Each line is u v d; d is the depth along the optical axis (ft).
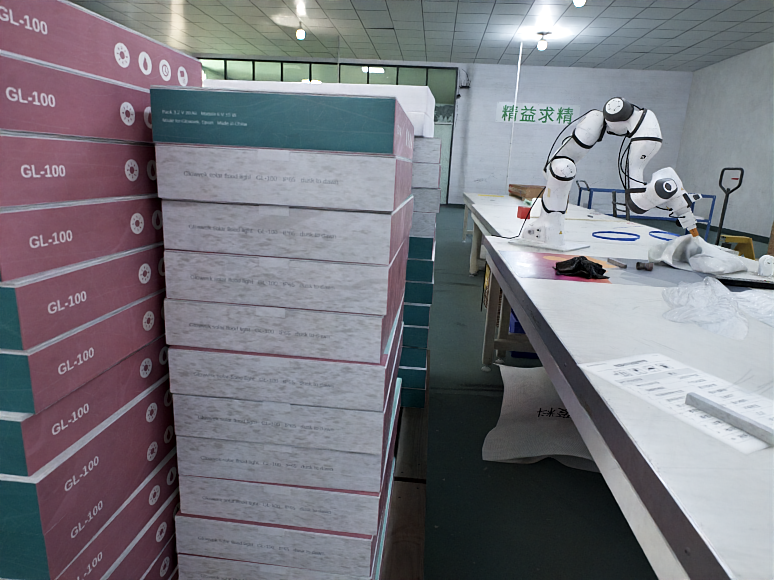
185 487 3.030
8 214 1.857
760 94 31.604
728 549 1.498
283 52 41.195
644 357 3.048
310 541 3.002
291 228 2.590
